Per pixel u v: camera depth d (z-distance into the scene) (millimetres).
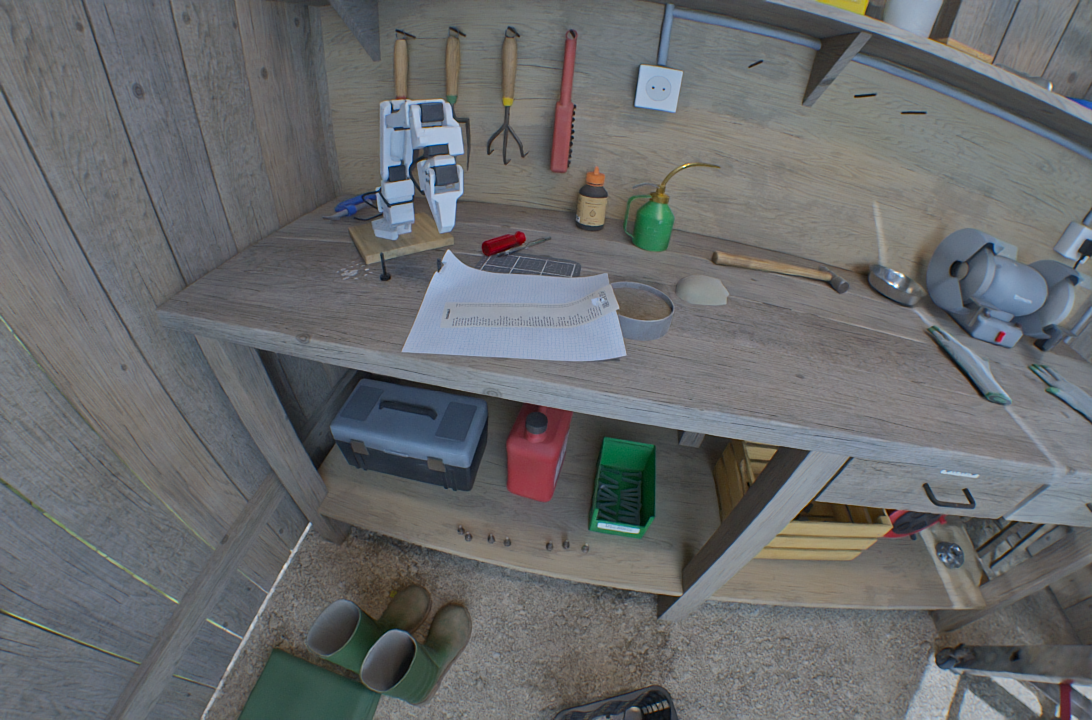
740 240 891
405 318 542
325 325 518
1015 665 618
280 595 963
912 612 992
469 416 1048
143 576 557
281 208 824
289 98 739
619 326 517
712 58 656
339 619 723
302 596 974
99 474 477
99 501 476
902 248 794
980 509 529
